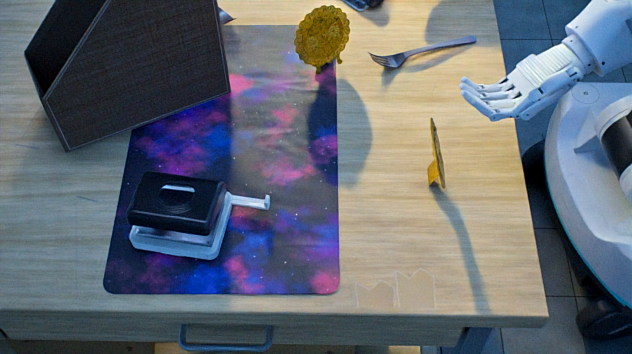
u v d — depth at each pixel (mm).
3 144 1078
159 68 1020
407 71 1152
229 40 1194
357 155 1058
